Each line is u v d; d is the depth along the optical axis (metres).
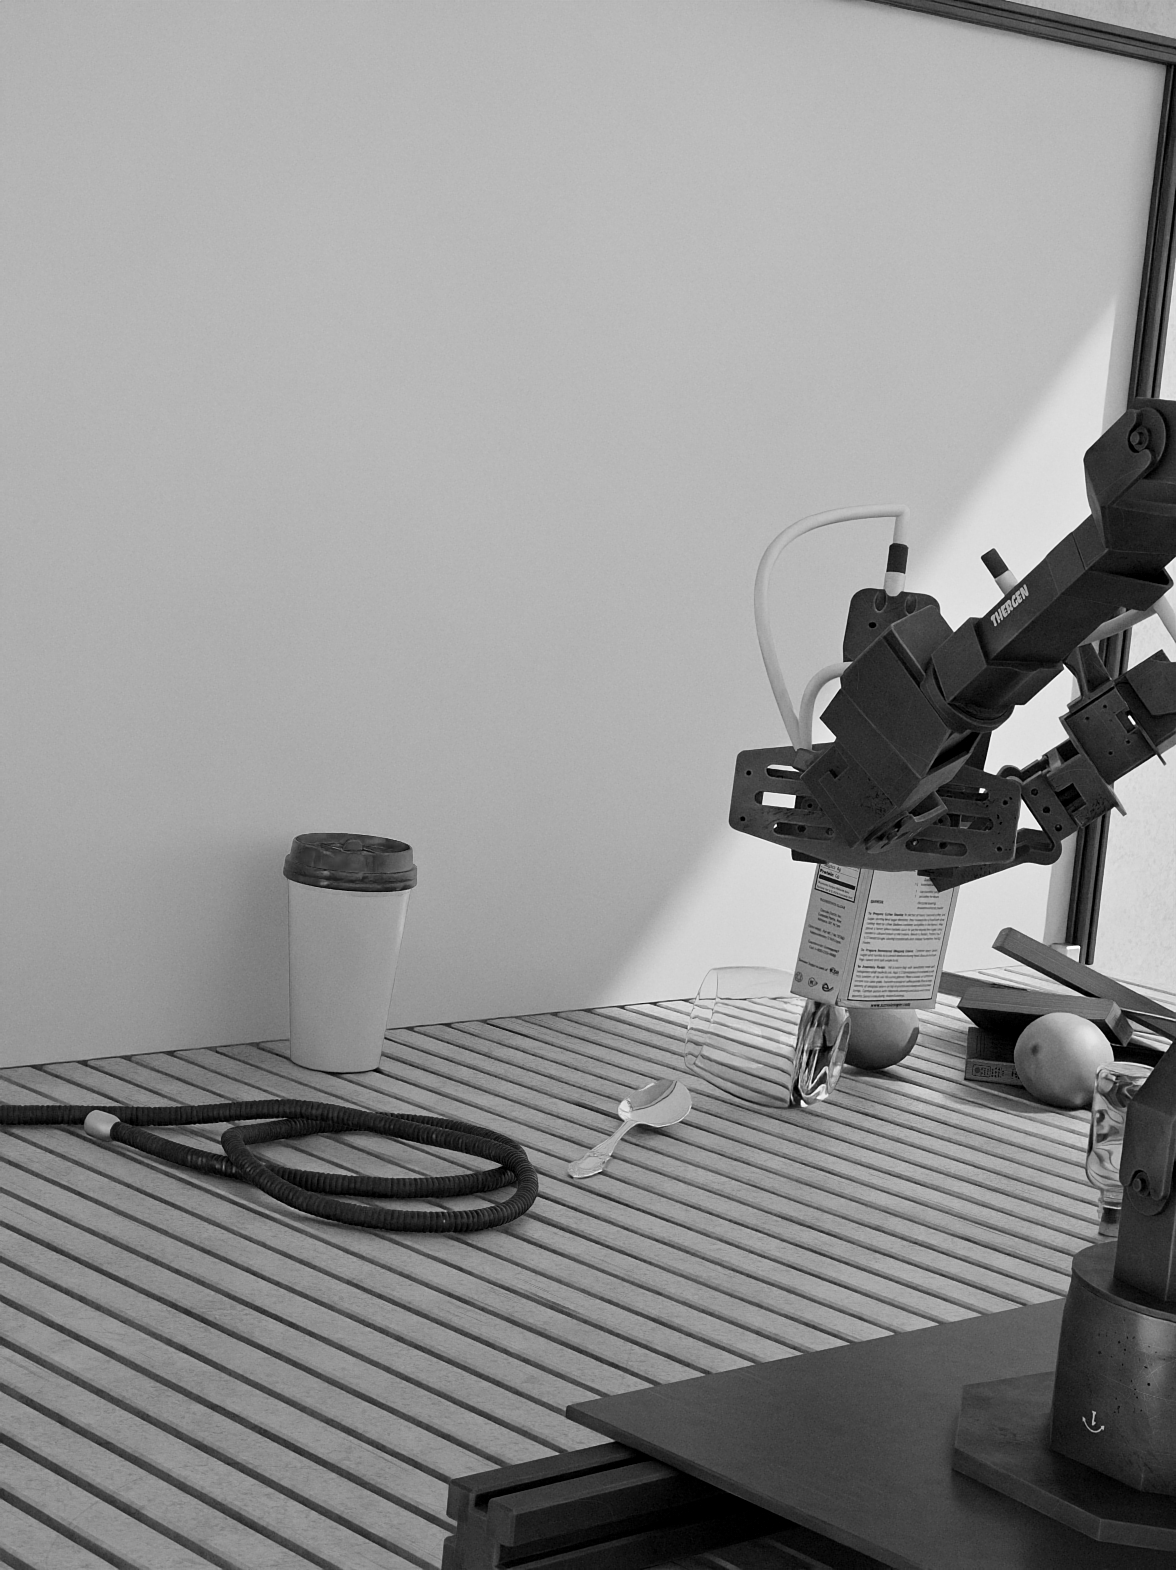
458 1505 1.247
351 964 2.076
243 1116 1.911
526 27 2.178
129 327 1.997
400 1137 1.893
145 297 2.001
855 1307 1.674
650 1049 2.257
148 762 2.062
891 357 2.487
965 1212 1.889
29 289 1.942
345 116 2.085
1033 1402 1.368
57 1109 1.891
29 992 2.027
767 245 2.373
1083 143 2.604
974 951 2.680
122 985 2.077
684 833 2.415
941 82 2.474
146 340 2.007
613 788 2.356
